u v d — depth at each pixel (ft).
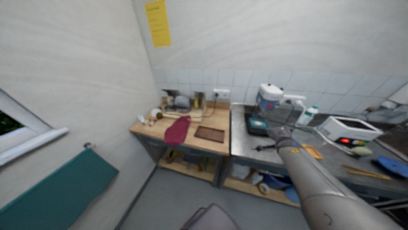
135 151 3.212
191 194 3.670
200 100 3.294
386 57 1.609
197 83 3.176
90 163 1.825
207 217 1.263
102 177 2.074
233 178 3.609
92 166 1.866
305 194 0.429
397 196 1.435
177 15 2.224
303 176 0.517
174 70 3.127
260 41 2.081
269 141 2.138
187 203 3.436
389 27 1.412
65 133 1.594
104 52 1.958
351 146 1.895
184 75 3.135
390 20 1.370
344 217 0.275
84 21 1.585
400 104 1.784
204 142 2.205
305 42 1.863
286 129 1.360
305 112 2.429
